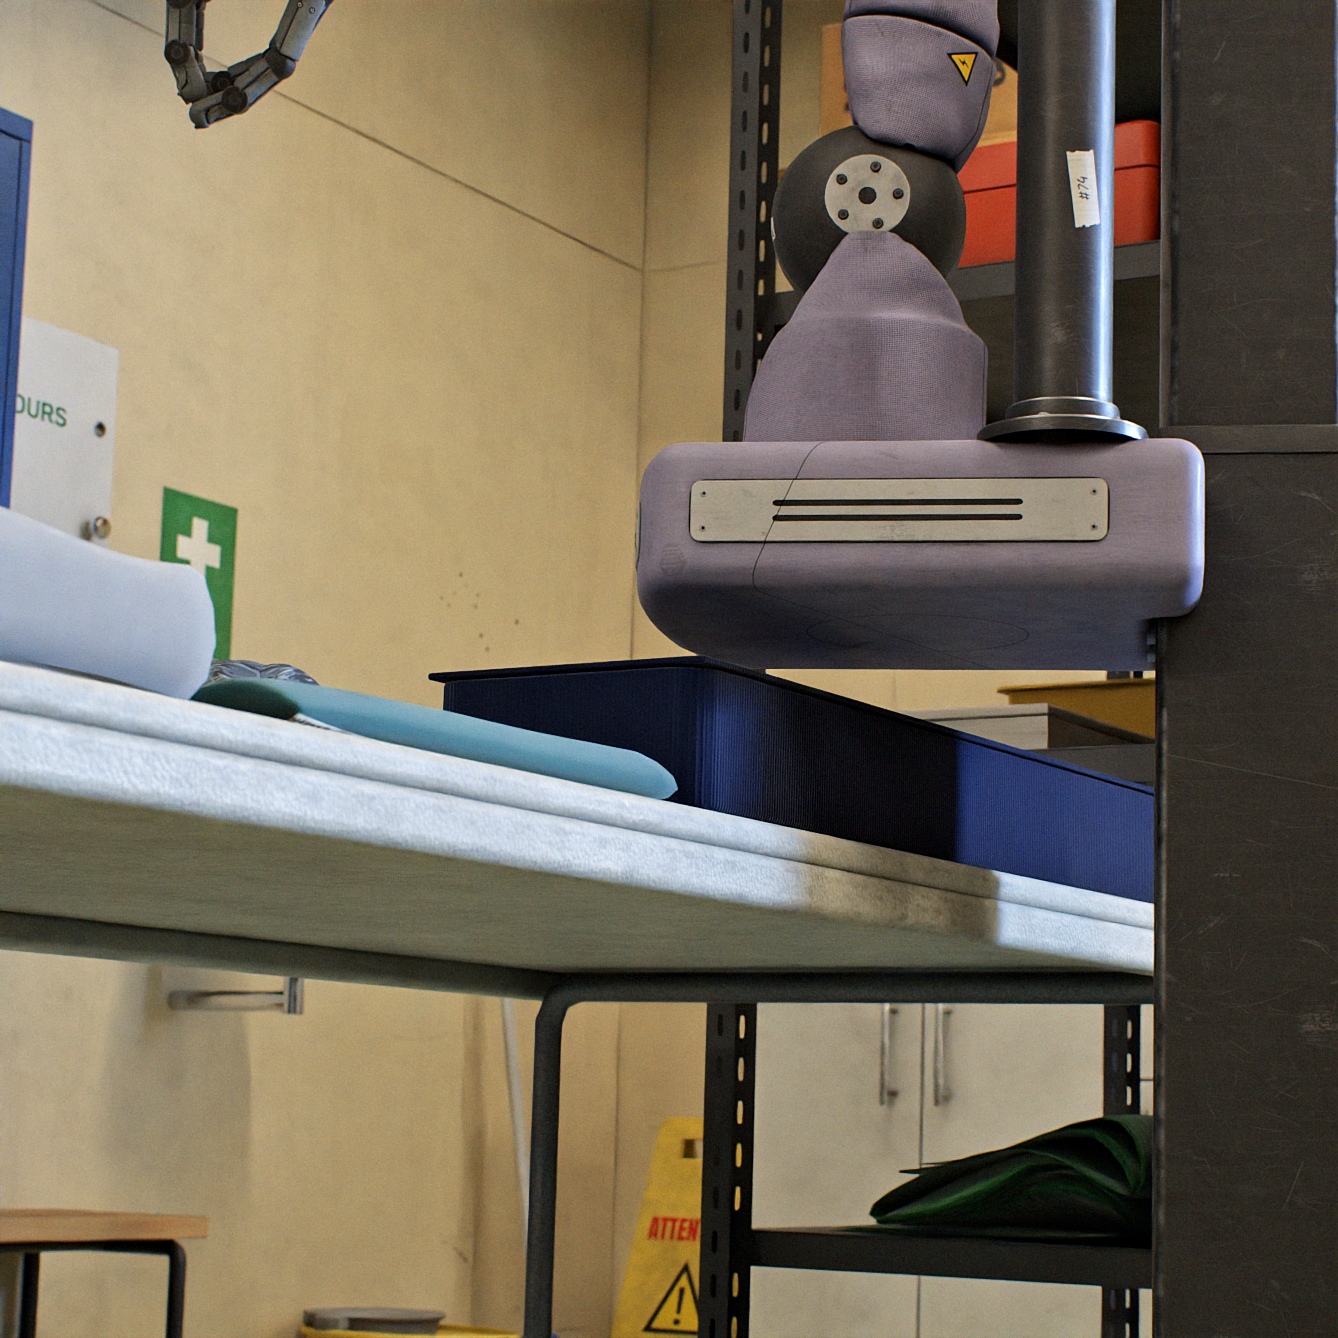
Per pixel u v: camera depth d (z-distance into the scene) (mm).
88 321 4526
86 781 1092
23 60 4436
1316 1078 1575
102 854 1611
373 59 5182
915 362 1691
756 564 1566
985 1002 2395
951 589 1558
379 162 5181
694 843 1461
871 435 1680
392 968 2460
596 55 5806
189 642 1199
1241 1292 1565
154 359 4650
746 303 2774
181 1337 4120
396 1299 5054
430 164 5311
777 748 1574
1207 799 1606
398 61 5245
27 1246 4068
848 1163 4721
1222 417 1651
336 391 5042
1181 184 1674
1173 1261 1573
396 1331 4676
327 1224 4905
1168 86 1717
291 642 4903
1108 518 1538
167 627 1187
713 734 1520
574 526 5651
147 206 4656
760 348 2805
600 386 5755
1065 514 1541
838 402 1687
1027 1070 4583
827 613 1637
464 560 5336
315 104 5035
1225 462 1632
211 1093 4675
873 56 1739
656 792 1458
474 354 5397
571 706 1550
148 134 4667
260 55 1823
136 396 4610
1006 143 2727
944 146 1739
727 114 5863
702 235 5854
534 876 1365
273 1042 4811
